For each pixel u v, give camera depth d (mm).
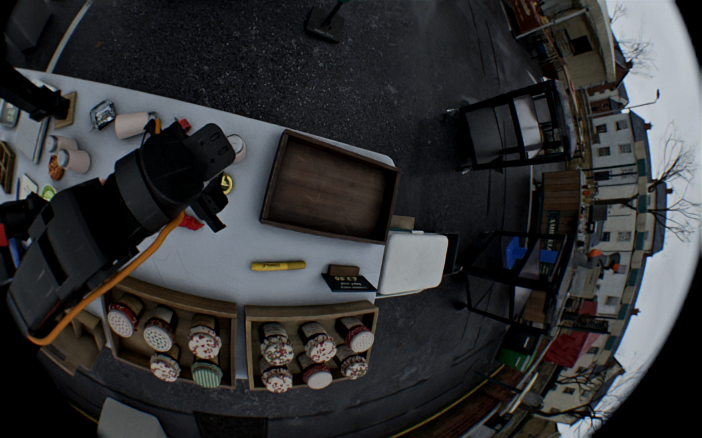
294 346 496
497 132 2069
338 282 527
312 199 569
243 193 502
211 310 380
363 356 539
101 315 259
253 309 453
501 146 2084
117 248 108
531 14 3083
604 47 2155
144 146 119
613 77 2627
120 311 243
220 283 449
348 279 559
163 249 397
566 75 1827
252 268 473
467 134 1824
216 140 201
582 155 2303
